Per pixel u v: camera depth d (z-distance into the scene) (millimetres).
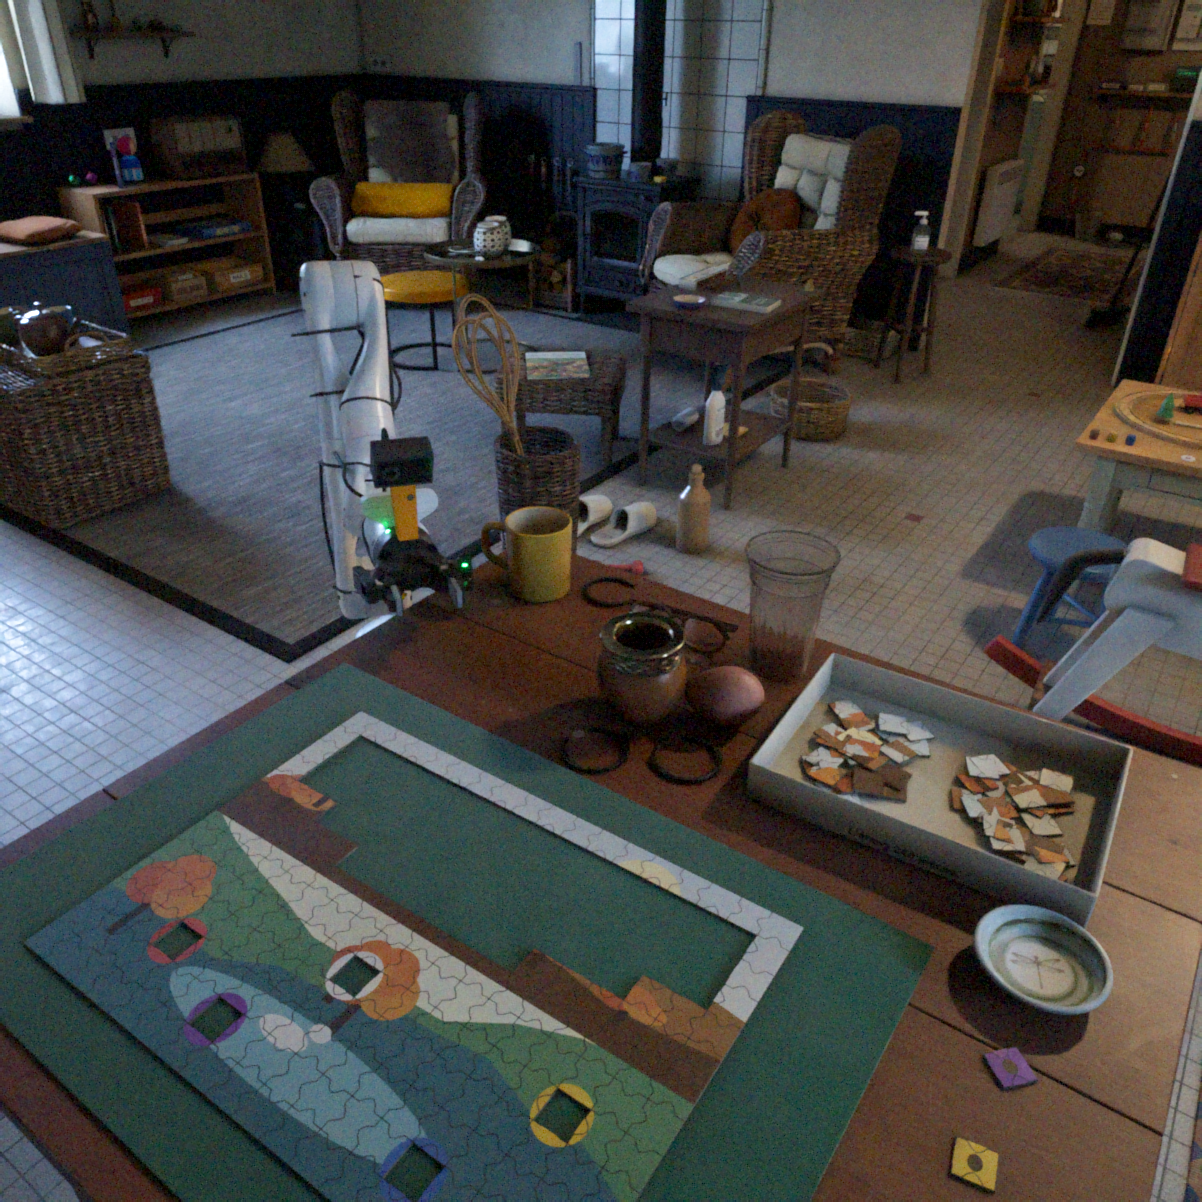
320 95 5592
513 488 2425
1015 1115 642
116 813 869
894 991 719
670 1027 688
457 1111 634
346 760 934
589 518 2948
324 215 4822
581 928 765
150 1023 686
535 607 1185
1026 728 949
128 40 4669
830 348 4221
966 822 870
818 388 3763
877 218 3965
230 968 726
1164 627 1779
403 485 1107
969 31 3958
